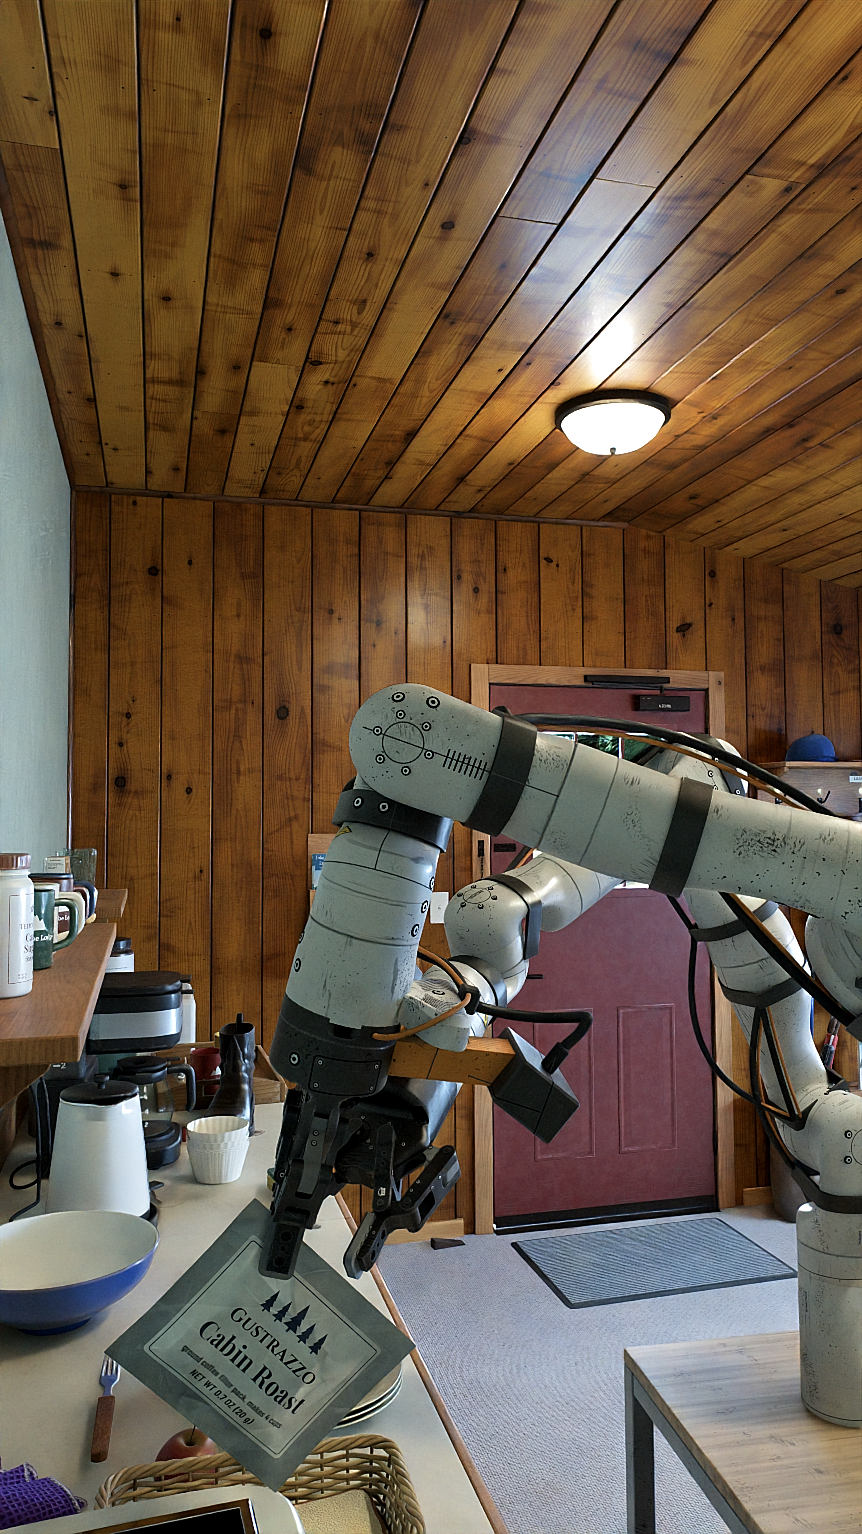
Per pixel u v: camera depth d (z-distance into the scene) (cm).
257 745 388.1
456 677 408.6
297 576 395.1
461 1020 63.5
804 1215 117.1
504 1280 359.2
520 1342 317.3
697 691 434.0
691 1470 110.9
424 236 215.4
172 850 378.6
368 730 61.5
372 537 403.1
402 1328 136.9
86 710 373.8
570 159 190.6
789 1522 97.6
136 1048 197.8
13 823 226.7
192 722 382.7
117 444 334.8
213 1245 66.7
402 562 405.6
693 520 412.3
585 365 277.7
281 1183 65.4
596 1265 368.8
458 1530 98.6
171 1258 158.9
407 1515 91.5
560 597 421.2
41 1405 119.9
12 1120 213.1
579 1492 247.8
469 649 410.5
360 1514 95.5
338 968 63.2
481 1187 398.7
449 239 216.6
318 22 157.5
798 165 193.0
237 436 328.1
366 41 161.5
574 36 160.7
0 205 200.6
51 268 227.4
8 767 218.5
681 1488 249.2
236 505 390.9
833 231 214.8
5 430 210.4
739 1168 427.6
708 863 60.9
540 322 253.3
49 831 307.0
